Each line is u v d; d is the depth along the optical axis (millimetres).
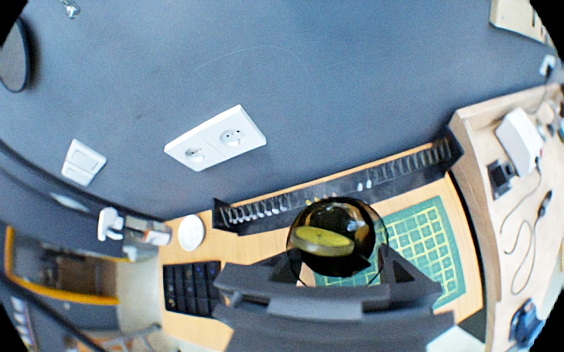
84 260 2816
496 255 139
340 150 343
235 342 52
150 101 177
